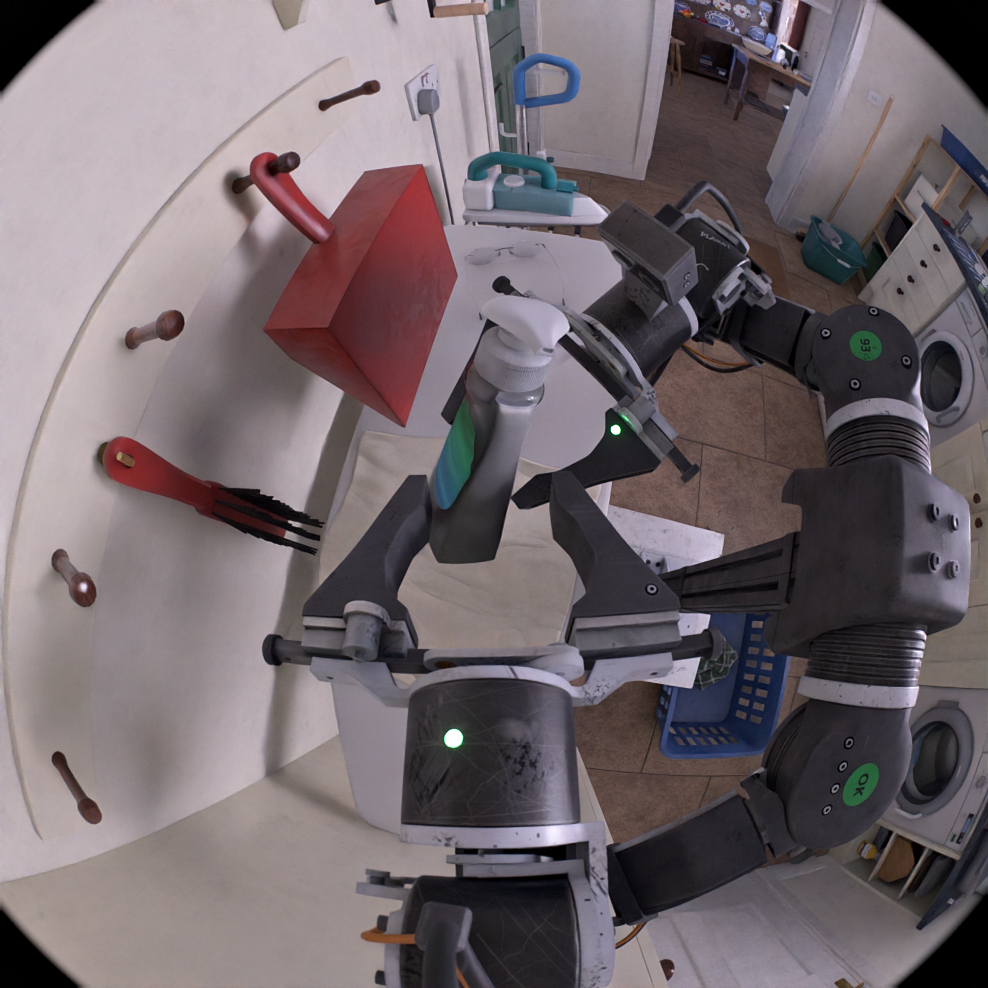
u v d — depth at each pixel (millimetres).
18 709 114
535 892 78
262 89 213
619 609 147
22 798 87
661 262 150
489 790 92
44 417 153
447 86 556
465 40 512
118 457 195
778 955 385
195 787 338
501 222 678
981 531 683
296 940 190
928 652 863
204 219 234
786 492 295
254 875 266
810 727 179
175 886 180
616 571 159
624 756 1197
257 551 473
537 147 1651
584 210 639
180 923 133
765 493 1367
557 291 612
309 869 320
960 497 143
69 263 137
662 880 173
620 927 285
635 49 978
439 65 486
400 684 492
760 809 167
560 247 637
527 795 92
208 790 363
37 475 151
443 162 693
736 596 391
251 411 413
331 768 626
